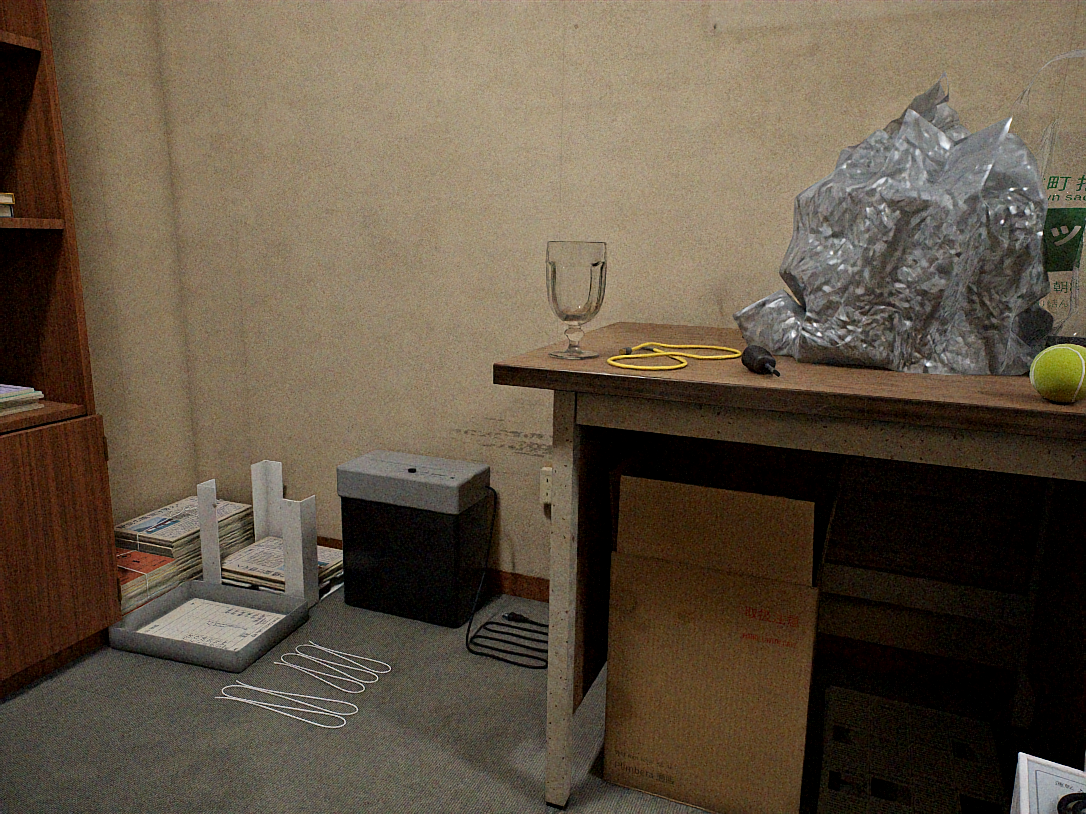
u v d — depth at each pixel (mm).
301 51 1927
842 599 1690
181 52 2058
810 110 1534
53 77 1506
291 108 1968
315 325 2067
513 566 1981
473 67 1771
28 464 1507
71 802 1276
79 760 1373
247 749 1401
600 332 1496
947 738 1467
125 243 2041
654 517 1200
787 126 1554
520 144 1764
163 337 2176
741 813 1249
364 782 1321
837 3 1484
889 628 1665
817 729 1486
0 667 1501
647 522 1207
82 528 1624
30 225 1493
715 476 1437
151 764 1362
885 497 1521
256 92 1997
